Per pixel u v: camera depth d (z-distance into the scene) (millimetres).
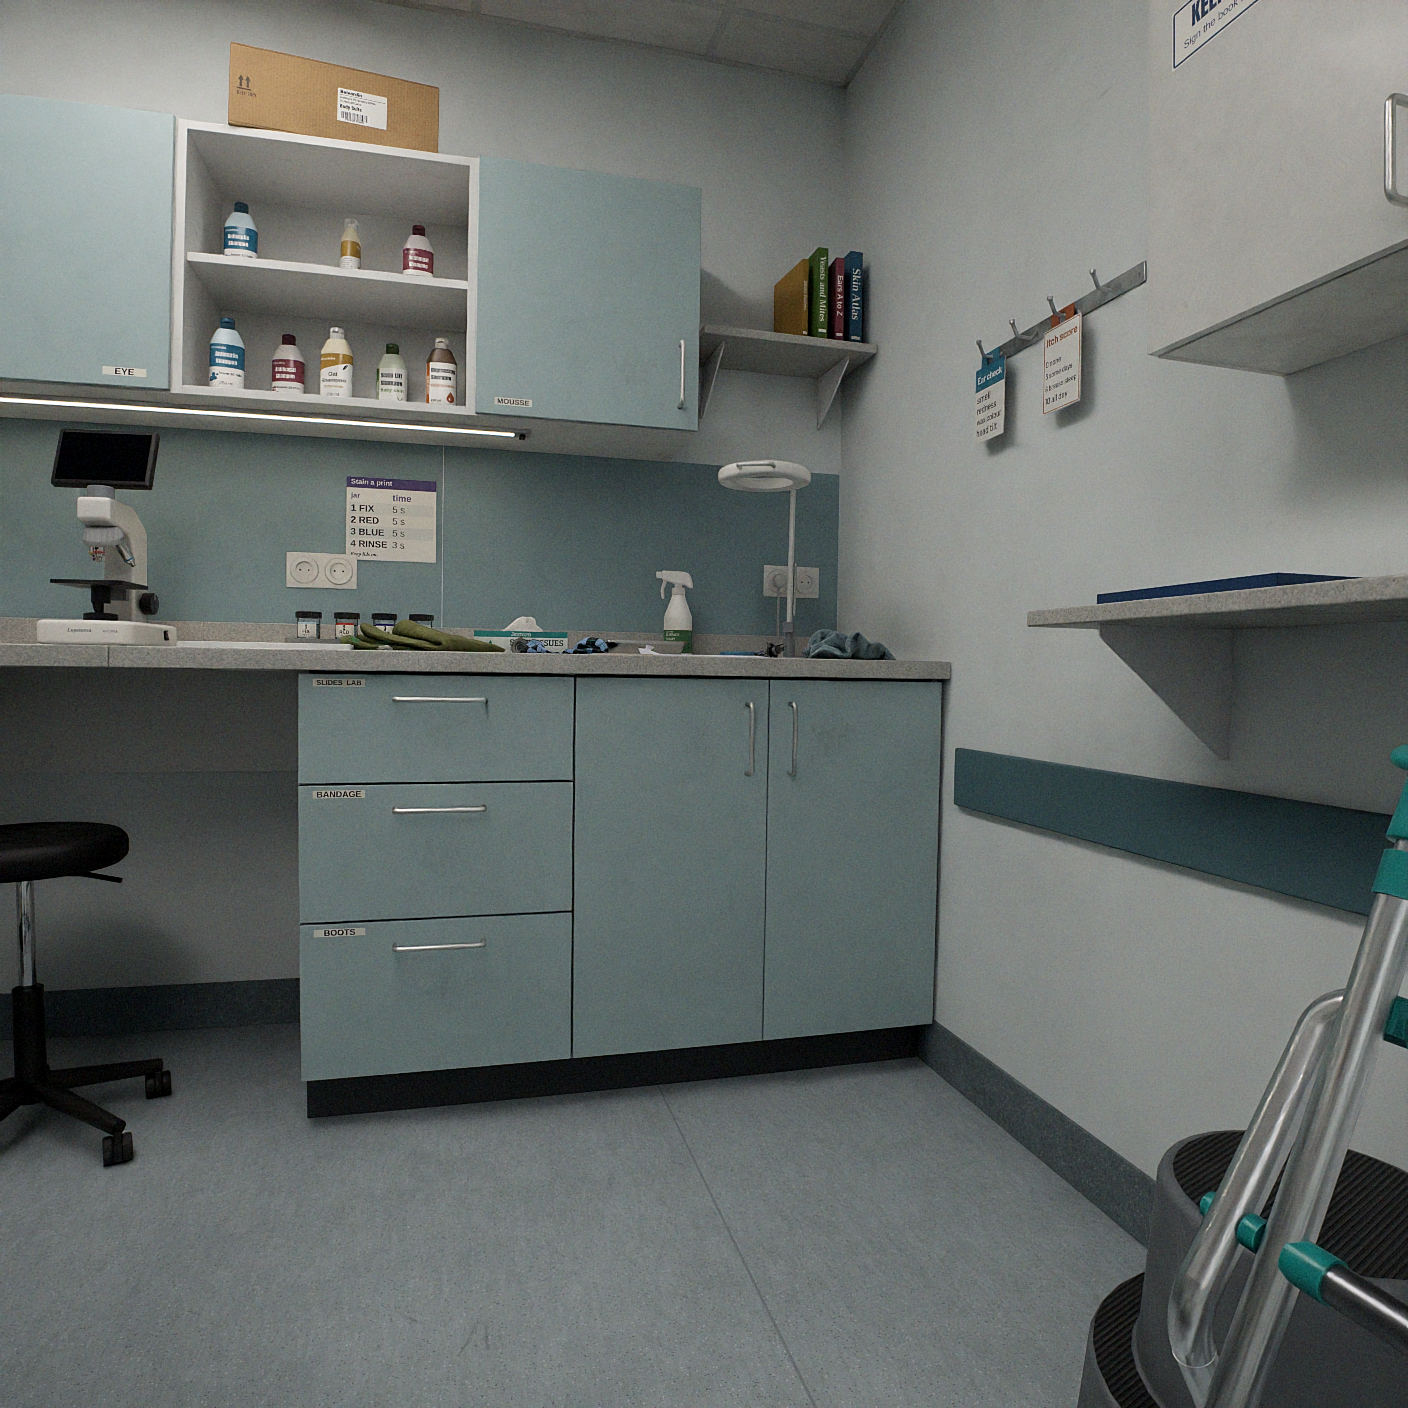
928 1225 1412
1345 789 1059
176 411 1900
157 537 2072
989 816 1791
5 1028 2020
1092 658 1500
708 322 2393
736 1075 1940
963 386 1890
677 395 2054
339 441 2168
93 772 2030
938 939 1978
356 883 1654
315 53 2118
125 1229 1350
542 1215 1425
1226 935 1227
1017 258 1701
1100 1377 843
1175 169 1035
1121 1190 1406
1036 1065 1634
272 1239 1342
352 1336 1146
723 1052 1930
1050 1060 1595
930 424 2024
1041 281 1630
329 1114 1726
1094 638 1495
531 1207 1446
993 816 1778
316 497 2159
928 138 2027
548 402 1980
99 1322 1150
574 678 1764
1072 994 1540
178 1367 1080
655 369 2039
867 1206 1463
